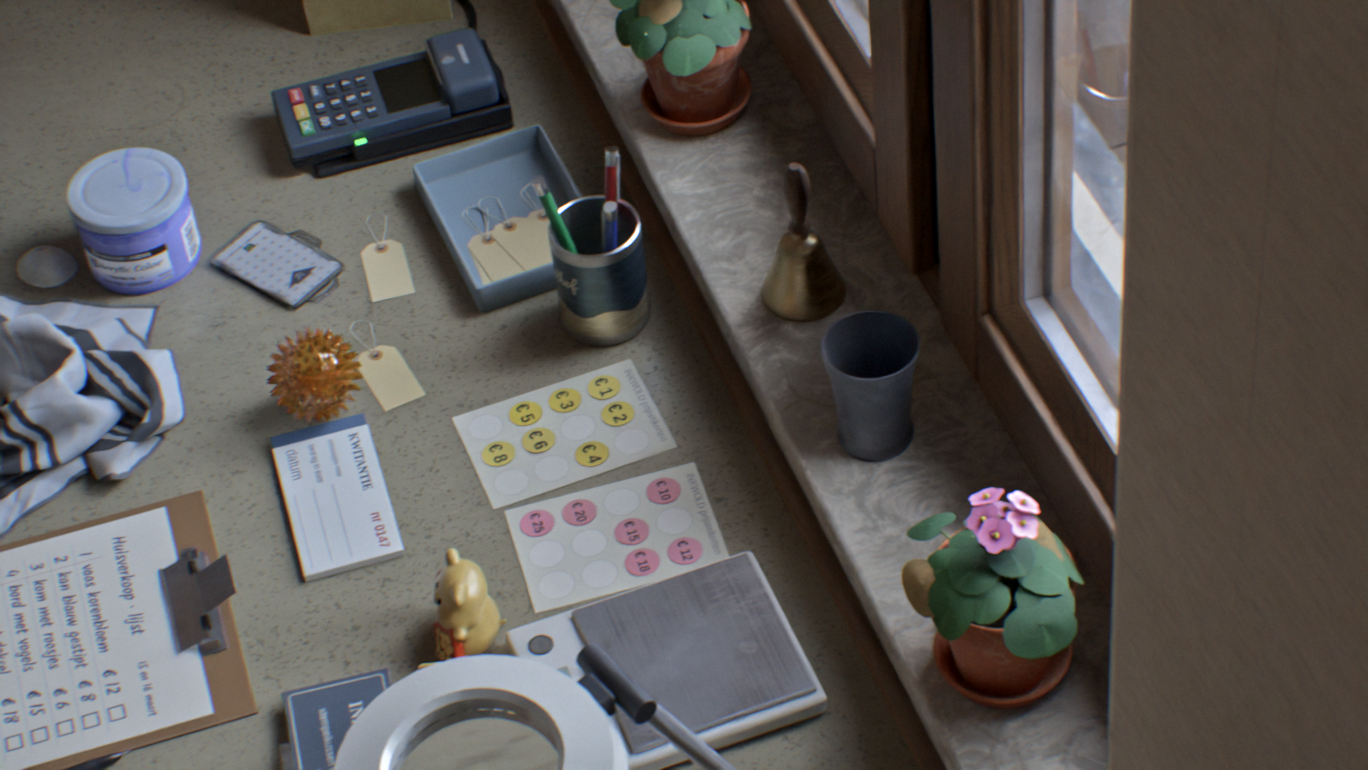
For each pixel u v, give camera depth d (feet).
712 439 7.147
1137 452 4.521
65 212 7.963
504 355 7.419
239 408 7.362
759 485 7.024
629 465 7.108
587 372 7.350
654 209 7.926
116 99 8.299
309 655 6.759
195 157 8.085
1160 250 4.157
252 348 7.515
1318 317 3.670
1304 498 3.896
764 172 7.465
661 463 7.103
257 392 7.398
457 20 8.430
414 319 7.543
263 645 6.793
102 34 8.522
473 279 7.497
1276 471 3.967
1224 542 4.254
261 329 7.564
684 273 7.772
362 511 7.040
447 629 6.615
